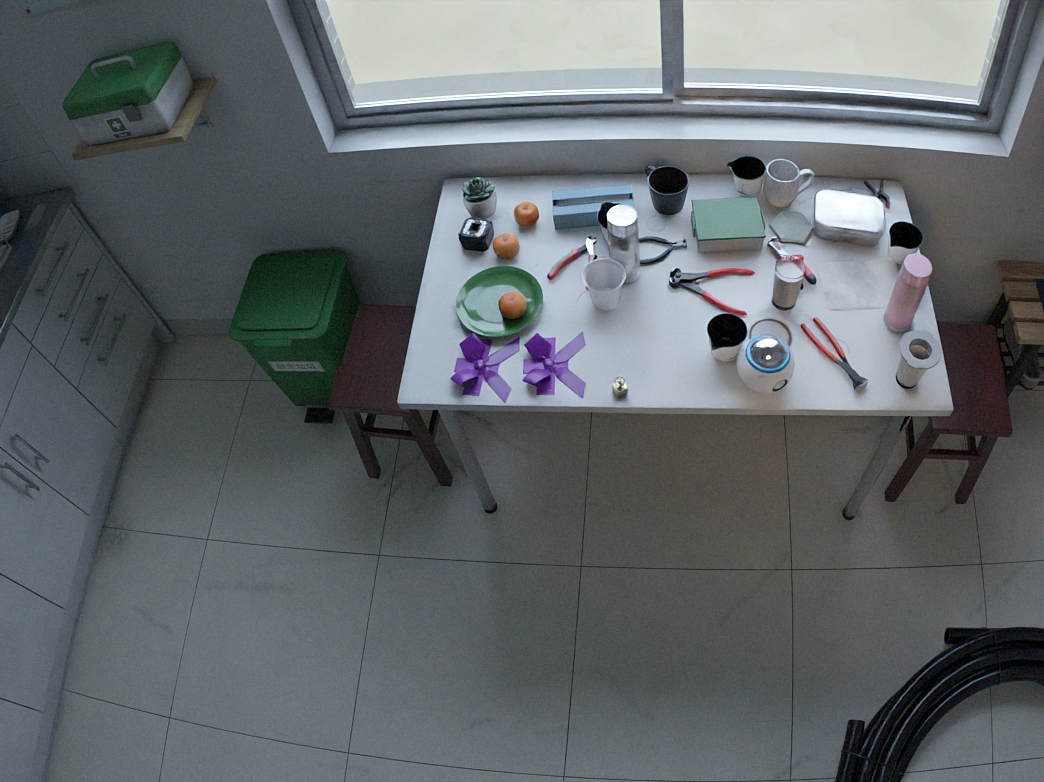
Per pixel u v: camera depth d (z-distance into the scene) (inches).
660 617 84.36
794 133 73.55
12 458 78.44
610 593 86.53
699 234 70.80
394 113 80.00
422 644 86.09
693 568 86.73
